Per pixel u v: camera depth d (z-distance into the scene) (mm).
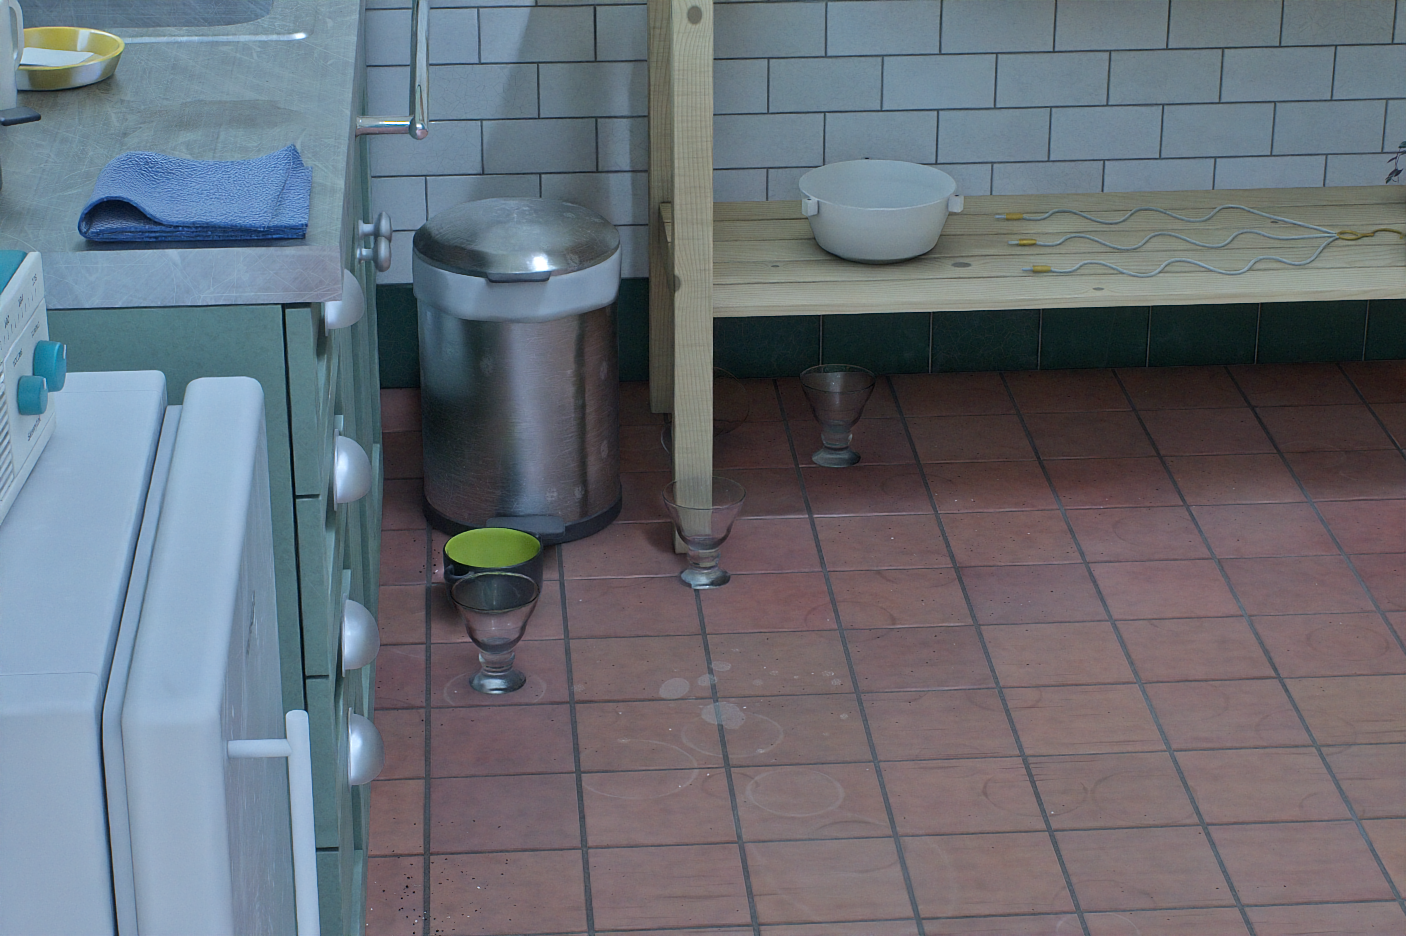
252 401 2033
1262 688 3474
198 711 1643
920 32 4144
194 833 1667
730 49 4133
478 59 4114
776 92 4162
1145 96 4204
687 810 3223
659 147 4058
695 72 3557
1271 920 3029
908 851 3147
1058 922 3024
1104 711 3424
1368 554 3803
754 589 3706
